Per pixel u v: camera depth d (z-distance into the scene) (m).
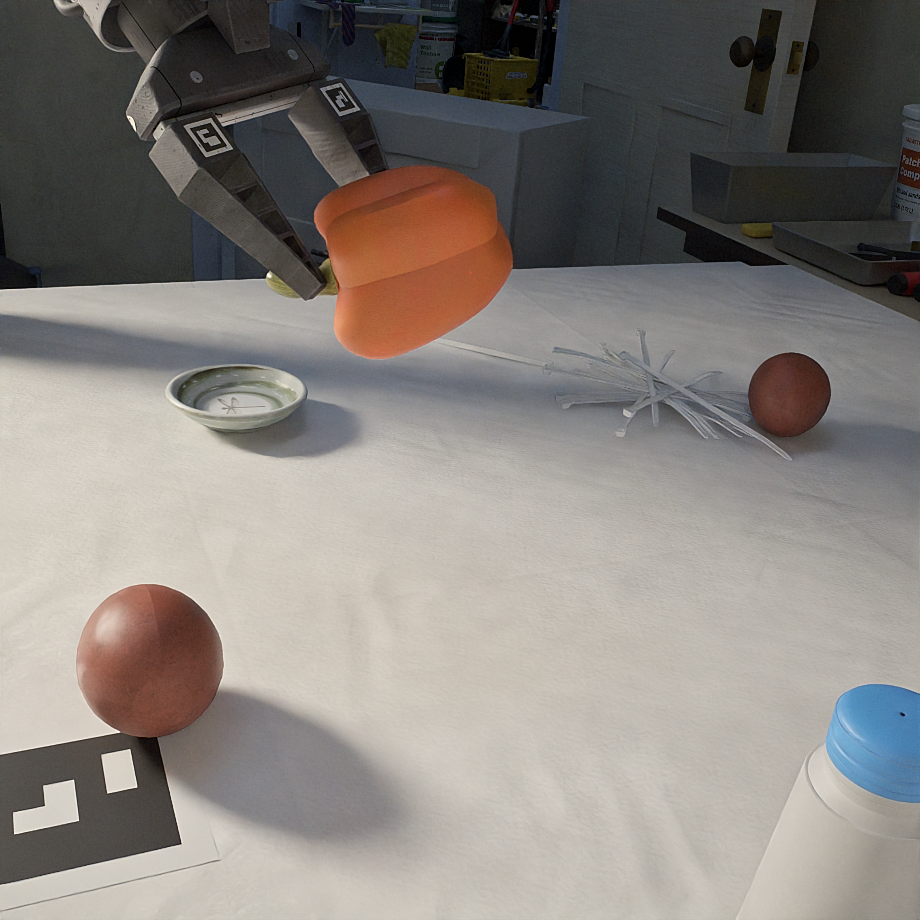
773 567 0.607
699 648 0.528
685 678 0.505
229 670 0.484
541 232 2.329
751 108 1.947
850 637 0.547
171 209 2.468
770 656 0.527
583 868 0.393
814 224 1.481
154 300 0.957
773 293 1.141
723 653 0.526
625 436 0.760
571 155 2.348
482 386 0.827
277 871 0.381
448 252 0.441
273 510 0.622
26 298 0.935
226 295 0.986
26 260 2.395
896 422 0.827
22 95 2.247
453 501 0.650
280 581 0.554
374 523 0.618
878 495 0.704
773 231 1.449
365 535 0.604
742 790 0.438
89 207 2.397
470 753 0.446
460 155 2.191
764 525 0.653
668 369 0.896
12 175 2.308
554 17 6.117
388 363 0.857
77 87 2.281
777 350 0.965
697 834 0.413
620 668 0.508
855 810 0.313
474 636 0.523
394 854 0.392
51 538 0.575
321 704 0.467
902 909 0.316
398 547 0.595
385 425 0.745
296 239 0.456
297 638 0.510
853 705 0.319
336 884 0.378
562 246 2.448
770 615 0.561
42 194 2.348
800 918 0.329
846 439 0.788
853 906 0.317
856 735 0.309
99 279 2.475
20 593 0.525
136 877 0.373
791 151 2.269
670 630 0.541
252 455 0.686
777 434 0.764
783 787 0.441
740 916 0.363
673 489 0.689
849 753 0.311
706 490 0.691
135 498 0.622
